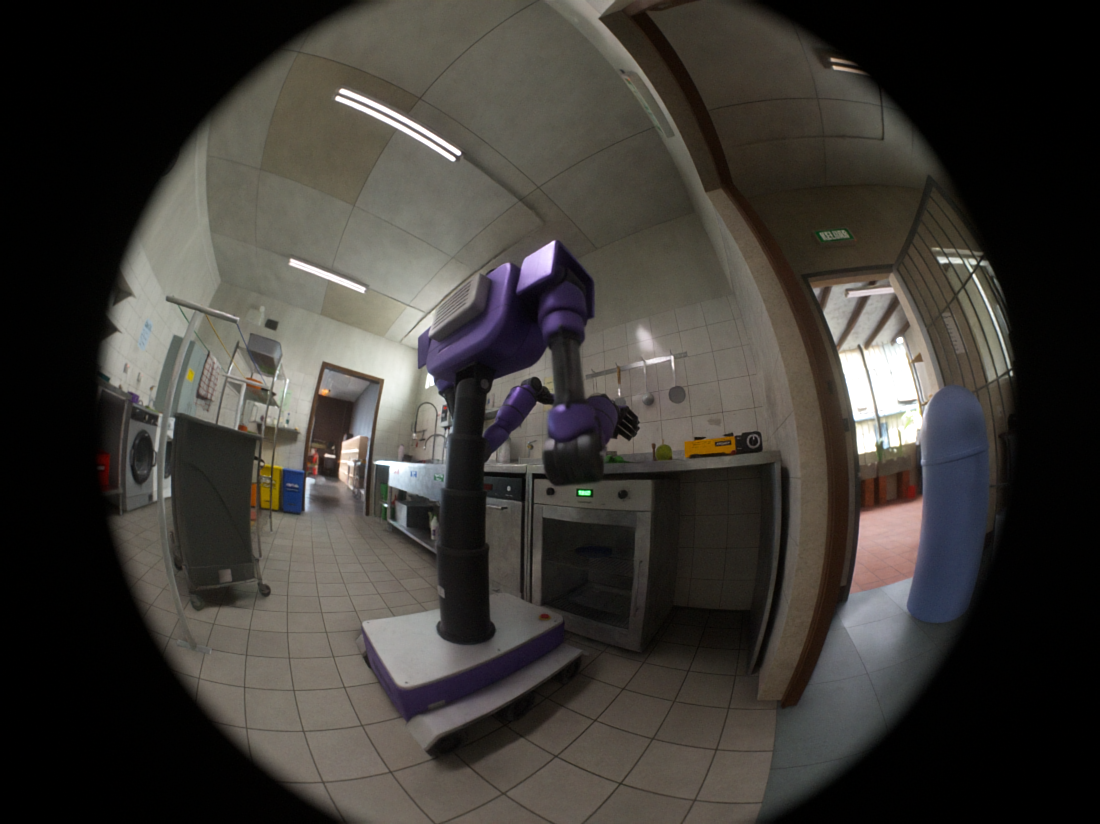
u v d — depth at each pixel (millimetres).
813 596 381
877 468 1930
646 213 1764
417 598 1216
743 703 339
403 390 4063
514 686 486
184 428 288
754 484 1155
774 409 858
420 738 222
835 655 298
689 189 1268
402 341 3966
